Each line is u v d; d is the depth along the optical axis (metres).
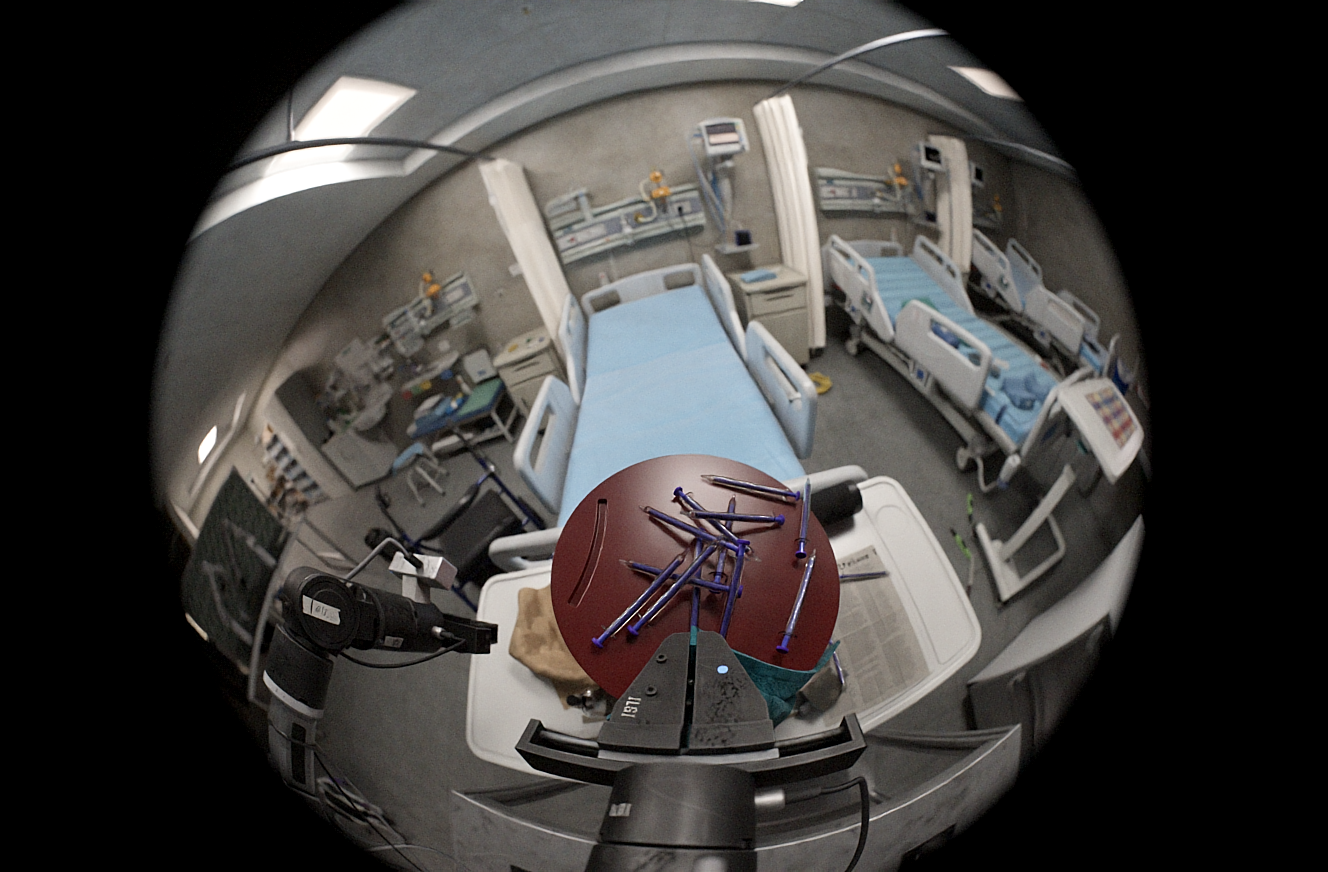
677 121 1.401
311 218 0.658
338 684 1.016
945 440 1.389
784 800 0.051
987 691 0.338
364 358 2.361
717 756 0.078
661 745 0.083
